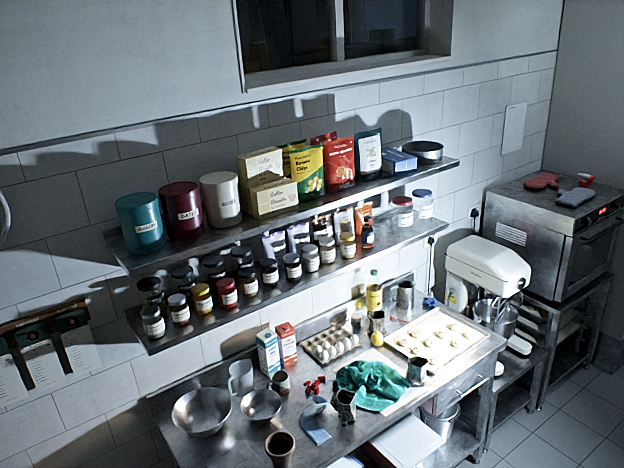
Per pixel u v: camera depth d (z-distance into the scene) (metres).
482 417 2.590
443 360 2.254
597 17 2.713
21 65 1.403
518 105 2.897
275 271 1.976
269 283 1.979
